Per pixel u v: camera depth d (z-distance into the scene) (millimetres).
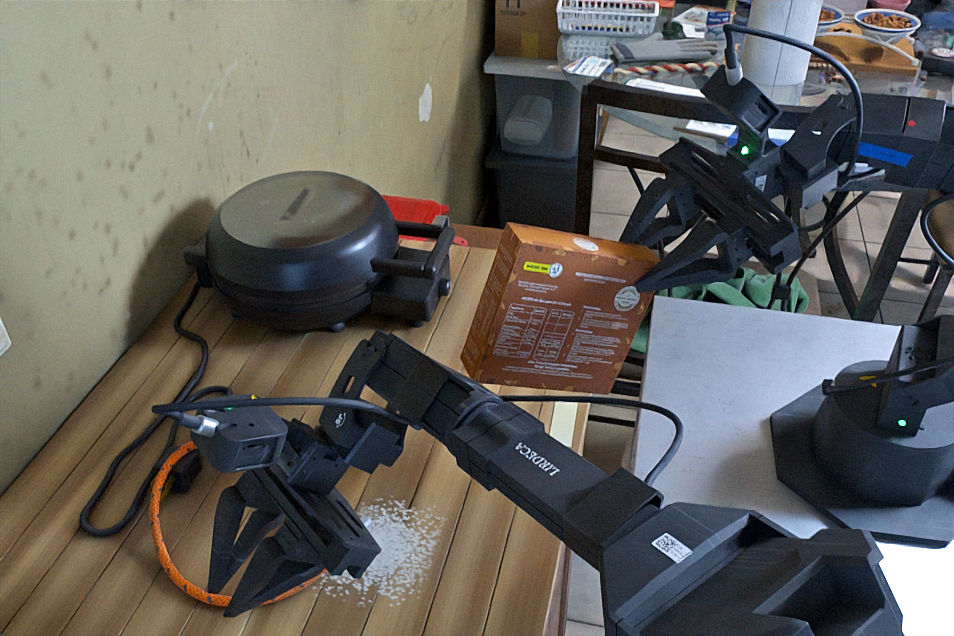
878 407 812
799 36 1724
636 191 2953
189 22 961
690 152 730
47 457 798
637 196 2926
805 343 1017
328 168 1422
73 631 654
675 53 1891
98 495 754
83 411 847
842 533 374
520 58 2379
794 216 2364
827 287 2493
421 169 1976
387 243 929
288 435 573
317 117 1349
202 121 1016
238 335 939
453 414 524
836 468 832
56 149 778
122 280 903
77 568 700
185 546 716
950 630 716
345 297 904
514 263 644
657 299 1090
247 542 633
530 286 659
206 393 863
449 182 2257
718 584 393
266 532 641
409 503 750
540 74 2322
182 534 727
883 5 2053
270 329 947
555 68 2322
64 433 823
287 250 872
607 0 2062
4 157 717
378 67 1595
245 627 655
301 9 1239
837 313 2395
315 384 874
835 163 670
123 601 674
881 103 674
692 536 417
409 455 795
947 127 656
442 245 926
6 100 711
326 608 667
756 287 1526
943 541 779
